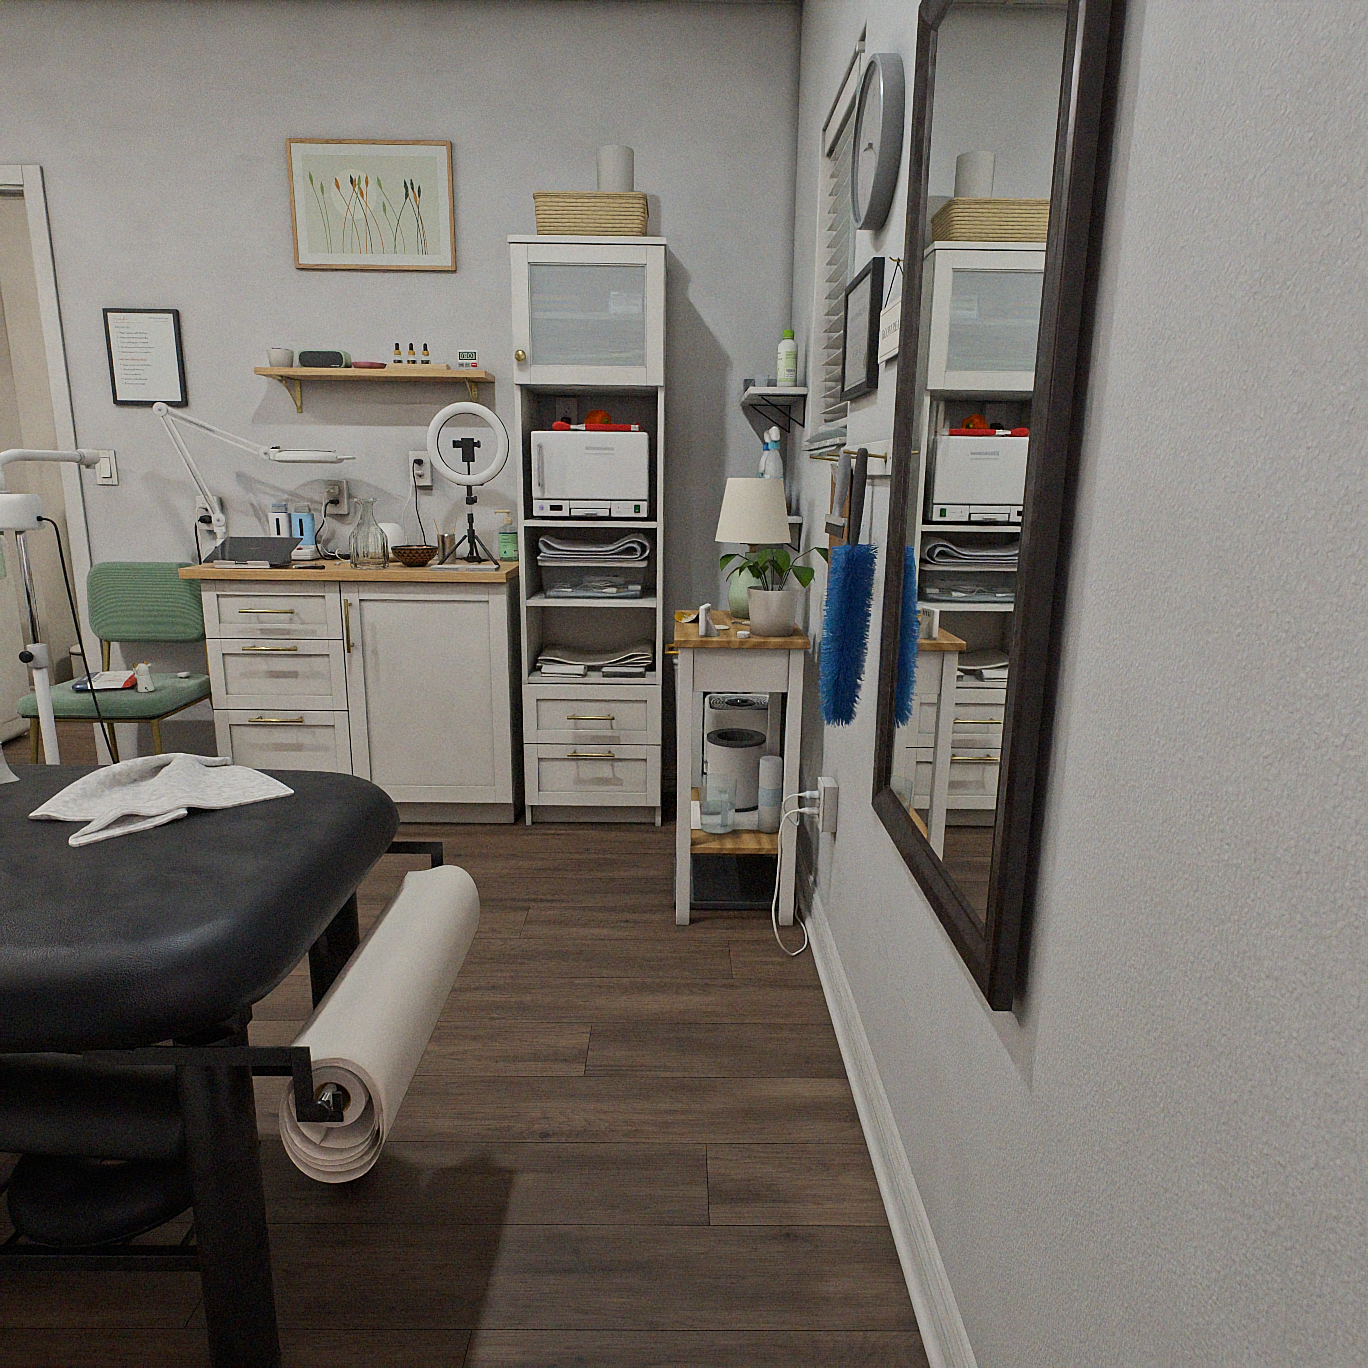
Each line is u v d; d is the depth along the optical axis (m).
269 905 1.059
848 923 1.975
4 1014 0.900
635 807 3.106
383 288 3.071
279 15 2.896
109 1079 1.219
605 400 3.154
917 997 1.413
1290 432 0.566
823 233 2.545
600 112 2.962
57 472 4.573
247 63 2.924
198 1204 1.088
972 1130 1.149
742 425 3.175
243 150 2.978
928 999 1.352
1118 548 0.785
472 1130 1.645
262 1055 0.979
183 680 3.088
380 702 2.948
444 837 2.969
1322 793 0.535
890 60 1.572
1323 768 0.534
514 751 3.040
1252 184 0.606
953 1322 1.194
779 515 2.482
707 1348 1.239
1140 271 0.752
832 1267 1.369
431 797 3.010
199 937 0.976
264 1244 1.140
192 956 0.957
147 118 2.956
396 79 2.937
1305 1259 0.545
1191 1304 0.663
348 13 2.896
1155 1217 0.714
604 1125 1.662
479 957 2.235
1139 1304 0.737
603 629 3.300
